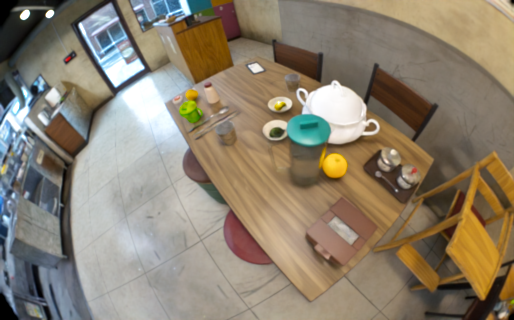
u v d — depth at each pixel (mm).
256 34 2998
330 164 520
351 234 388
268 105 758
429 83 628
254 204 551
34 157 1133
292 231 488
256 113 781
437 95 623
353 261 409
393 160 495
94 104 2714
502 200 711
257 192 573
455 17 266
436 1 289
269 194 563
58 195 1468
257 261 689
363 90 1067
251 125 743
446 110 615
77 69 1973
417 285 691
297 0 916
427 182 962
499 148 362
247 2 2447
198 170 985
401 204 469
